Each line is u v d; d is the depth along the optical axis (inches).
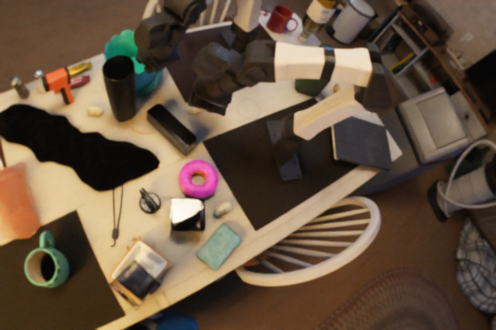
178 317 28.45
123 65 23.02
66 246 22.79
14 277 19.86
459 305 69.68
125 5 73.31
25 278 20.19
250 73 20.17
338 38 94.22
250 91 36.01
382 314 60.81
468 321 68.55
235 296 53.64
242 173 31.30
